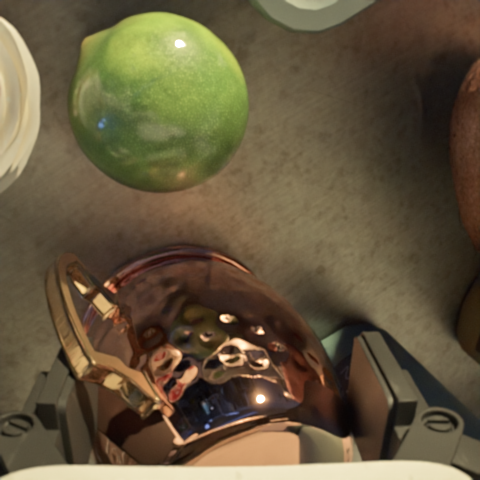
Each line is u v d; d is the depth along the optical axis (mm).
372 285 269
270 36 205
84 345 143
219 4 194
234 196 226
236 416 147
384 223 257
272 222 237
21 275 208
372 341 162
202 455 146
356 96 227
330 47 215
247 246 237
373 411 147
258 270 244
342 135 232
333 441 161
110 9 183
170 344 165
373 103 231
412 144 246
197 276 193
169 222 221
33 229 203
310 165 233
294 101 219
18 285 209
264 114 217
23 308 213
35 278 211
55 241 208
